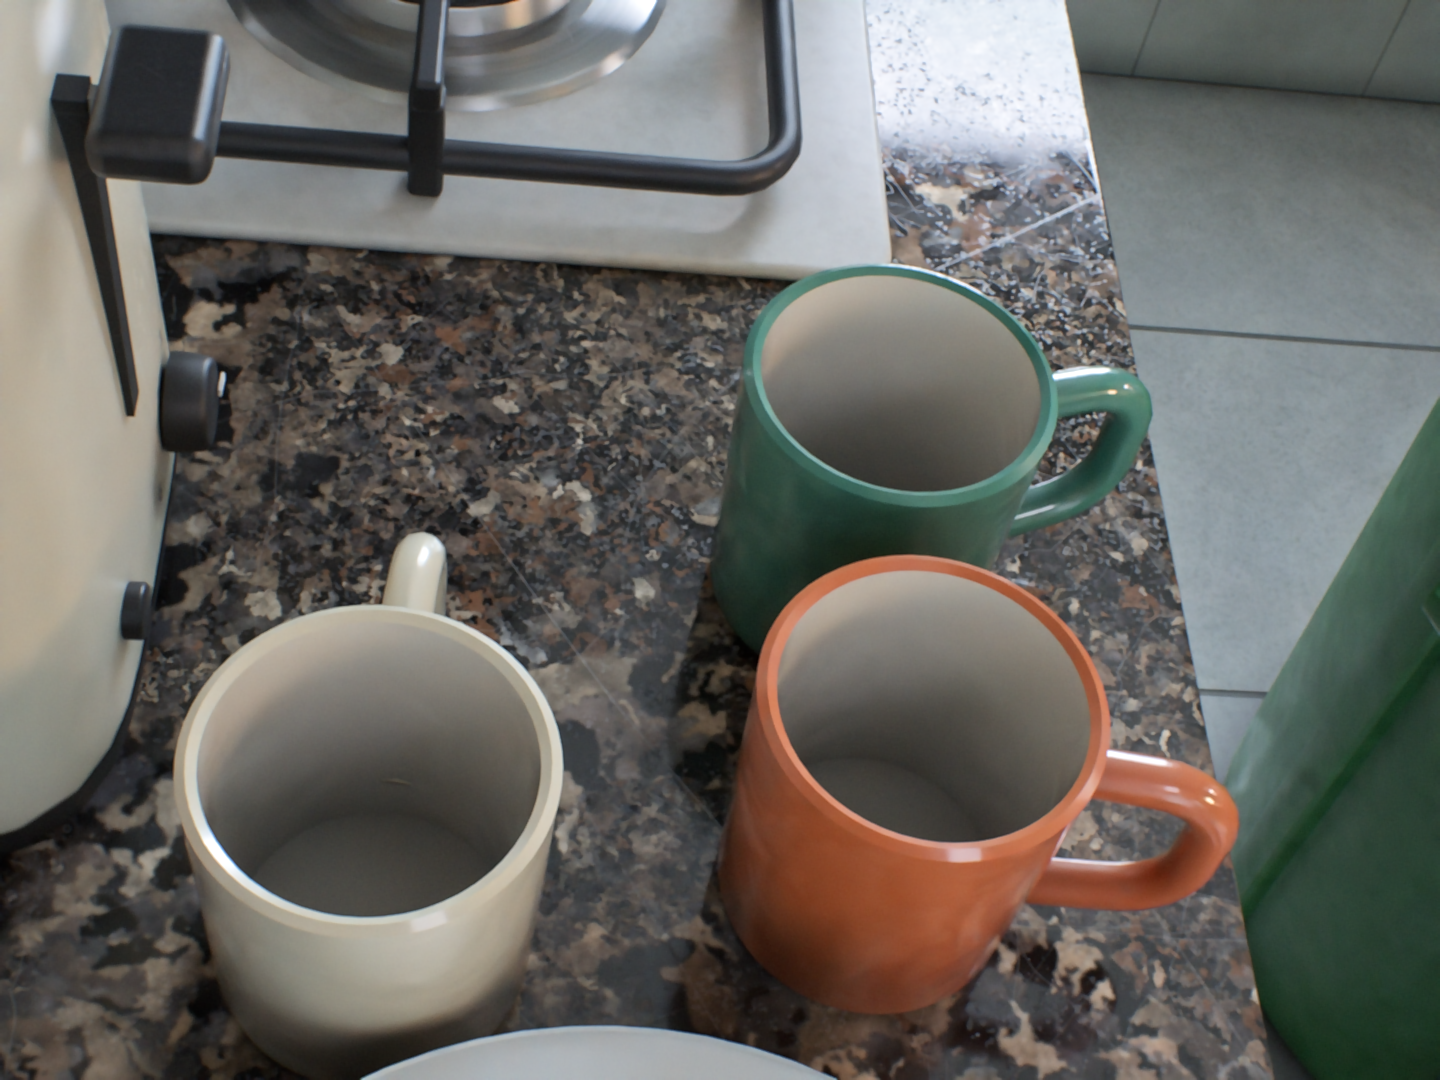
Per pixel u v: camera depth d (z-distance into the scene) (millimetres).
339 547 505
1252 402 1838
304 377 536
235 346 539
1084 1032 454
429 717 424
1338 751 1268
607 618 503
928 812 475
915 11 659
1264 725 1464
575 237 571
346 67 595
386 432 529
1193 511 1753
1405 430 1843
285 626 394
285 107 587
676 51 623
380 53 600
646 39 625
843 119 615
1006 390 477
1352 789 1285
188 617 488
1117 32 2043
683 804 475
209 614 489
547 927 452
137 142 353
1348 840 1300
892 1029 448
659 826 471
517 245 567
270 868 445
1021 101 640
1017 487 445
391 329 550
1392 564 1233
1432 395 1874
